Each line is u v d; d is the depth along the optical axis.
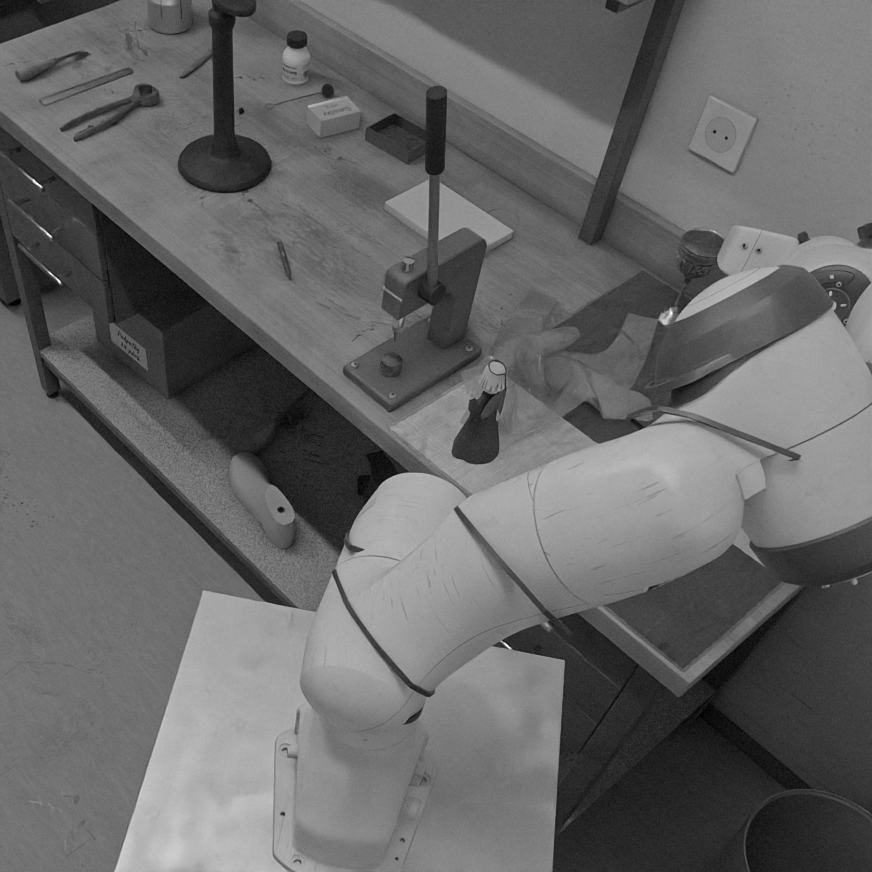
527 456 1.415
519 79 1.684
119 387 2.496
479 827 1.081
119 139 1.842
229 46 1.612
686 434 0.620
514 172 1.767
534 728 1.150
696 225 1.571
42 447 2.620
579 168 1.675
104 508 2.508
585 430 1.445
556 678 1.187
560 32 1.576
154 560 2.419
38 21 2.380
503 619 0.718
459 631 0.736
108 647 2.278
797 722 1.981
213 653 1.199
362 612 0.761
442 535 0.731
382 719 0.769
